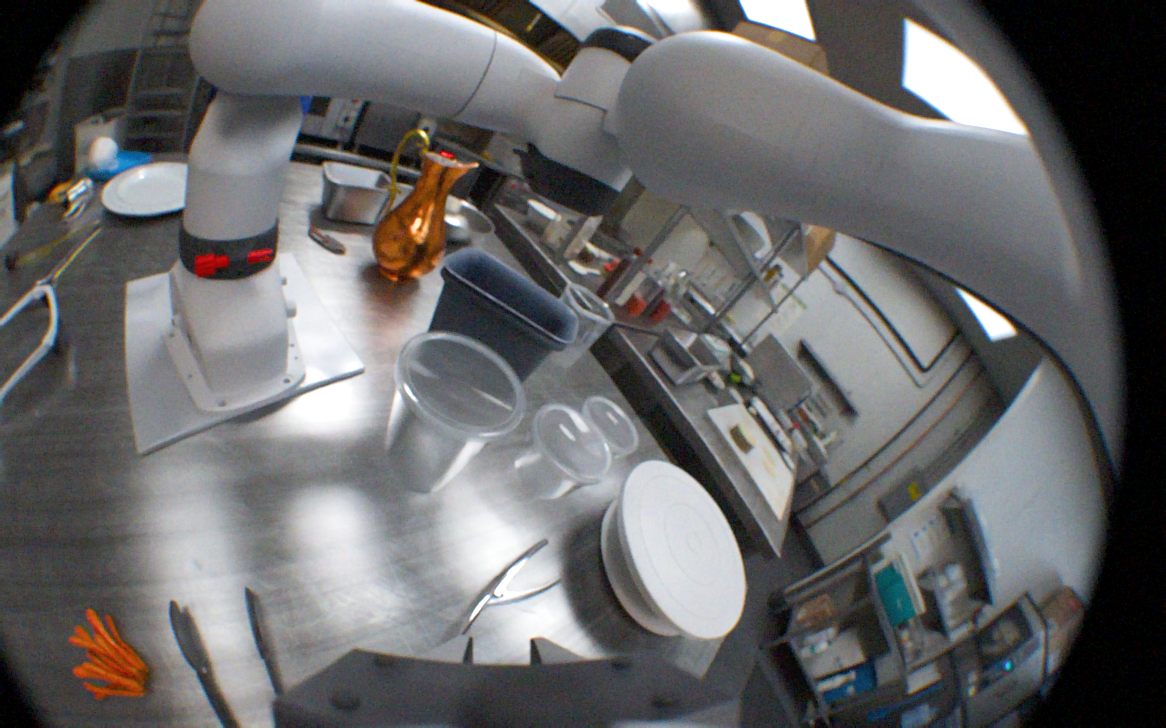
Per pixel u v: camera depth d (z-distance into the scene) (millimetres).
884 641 1113
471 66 196
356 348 419
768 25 951
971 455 872
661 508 420
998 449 655
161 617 110
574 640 307
